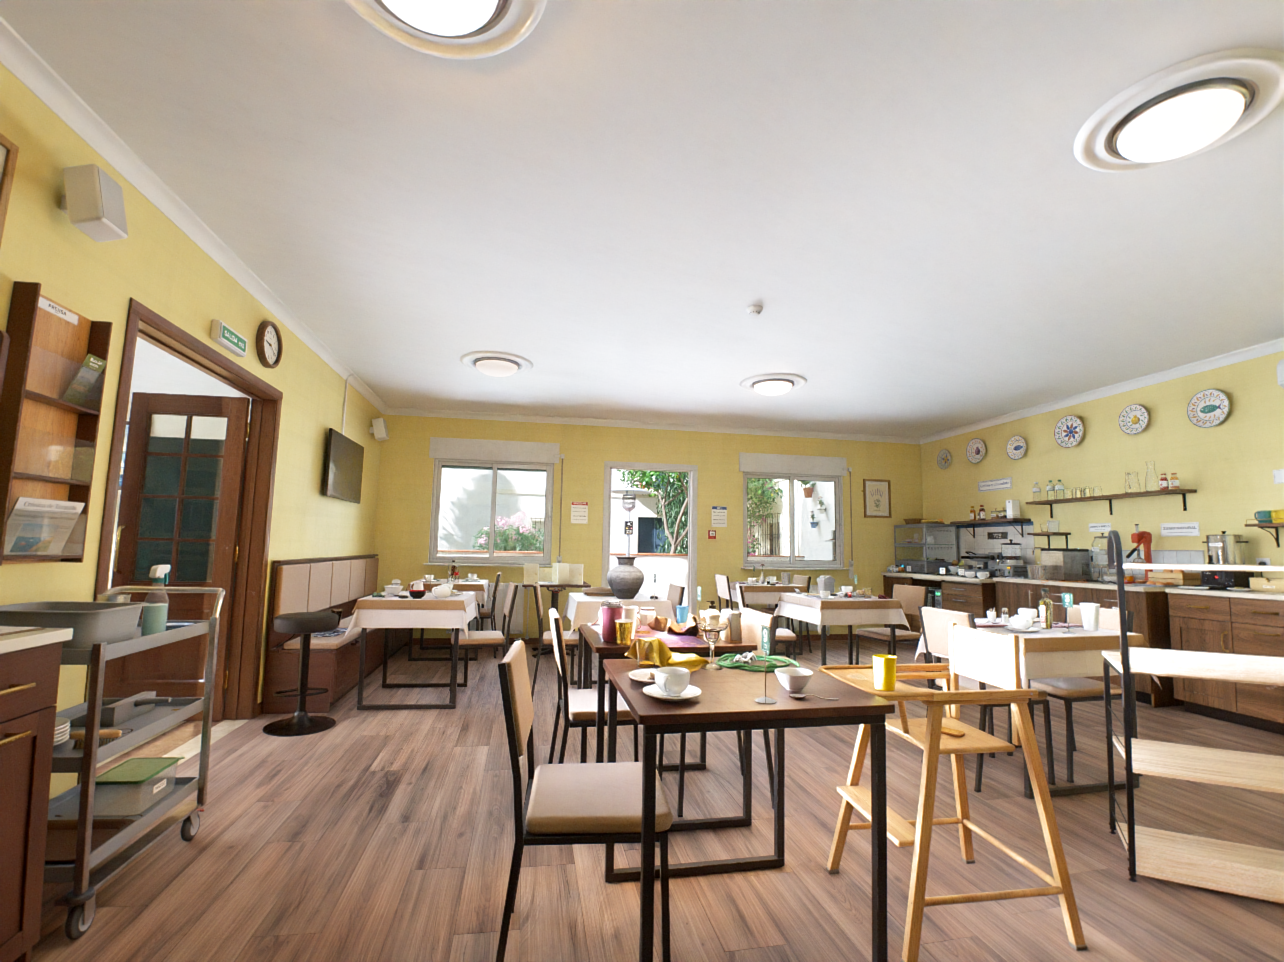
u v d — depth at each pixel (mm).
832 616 4559
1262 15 1543
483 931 1682
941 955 1595
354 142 2208
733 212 2653
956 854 2151
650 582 10563
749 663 2020
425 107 2025
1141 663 1989
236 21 1666
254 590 3697
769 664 1951
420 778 2796
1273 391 4012
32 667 1396
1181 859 1884
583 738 2900
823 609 4554
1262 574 4040
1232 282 3143
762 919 1764
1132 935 1658
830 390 5607
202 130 2131
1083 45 1689
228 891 1820
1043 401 5816
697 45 1752
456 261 3164
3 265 1768
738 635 2507
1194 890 1877
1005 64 1777
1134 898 1844
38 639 1398
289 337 4013
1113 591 4543
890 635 4708
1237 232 2646
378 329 4199
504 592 6590
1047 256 2955
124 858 1745
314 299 3680
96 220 1953
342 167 2360
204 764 2167
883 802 1504
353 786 2675
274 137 2176
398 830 2275
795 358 4687
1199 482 4486
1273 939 1609
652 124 2099
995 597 5873
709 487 7299
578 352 4646
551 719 3818
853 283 3336
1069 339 4103
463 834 2261
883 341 4256
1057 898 1858
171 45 1745
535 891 1893
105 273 2225
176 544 3608
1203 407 4464
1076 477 5576
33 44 1719
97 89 1915
